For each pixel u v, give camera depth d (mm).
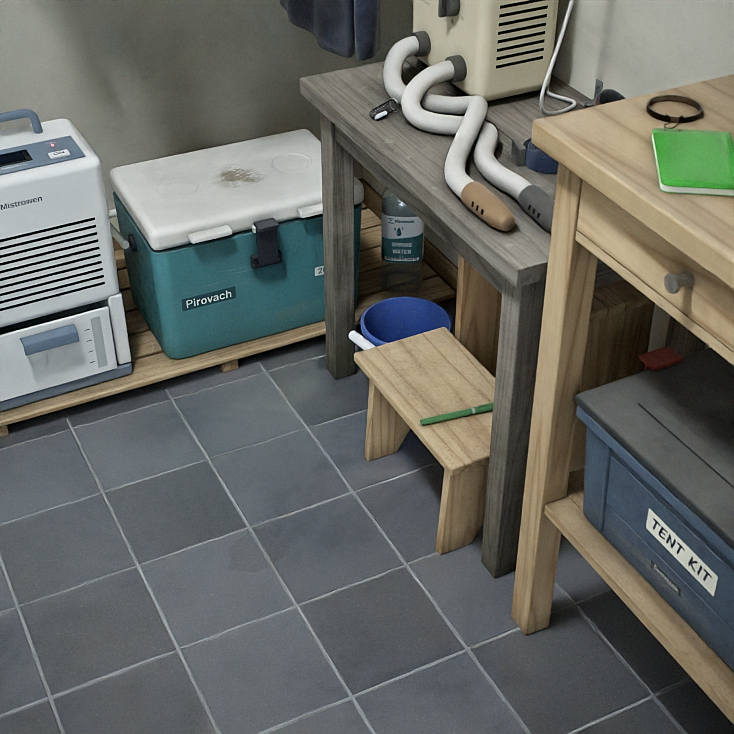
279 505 2120
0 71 2409
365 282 2631
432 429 1944
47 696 1790
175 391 2383
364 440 2263
